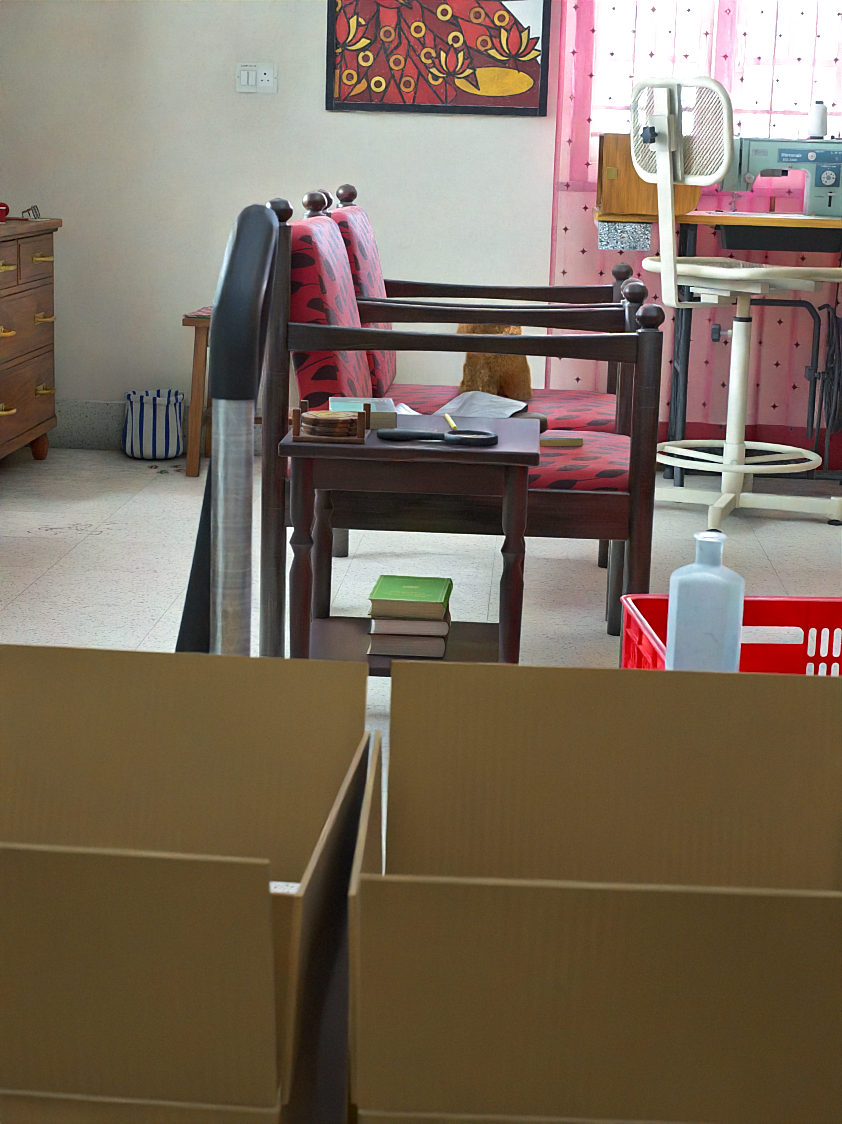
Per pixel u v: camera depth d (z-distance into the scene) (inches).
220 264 240.88
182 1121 40.17
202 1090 39.69
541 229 237.71
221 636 61.16
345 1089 51.89
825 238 220.22
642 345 133.60
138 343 243.45
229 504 60.26
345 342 135.05
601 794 51.45
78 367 244.51
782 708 51.37
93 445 245.90
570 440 143.82
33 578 174.40
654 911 37.00
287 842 51.78
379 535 197.93
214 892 37.56
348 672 52.47
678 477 221.48
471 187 237.21
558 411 165.37
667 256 201.94
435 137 236.27
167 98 237.25
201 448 245.15
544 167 236.22
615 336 133.89
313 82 235.84
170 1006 38.85
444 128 236.00
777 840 51.36
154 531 196.57
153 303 242.34
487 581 178.62
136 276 241.80
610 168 212.45
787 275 200.11
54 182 240.09
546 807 51.48
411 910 37.18
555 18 232.67
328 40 233.60
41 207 240.79
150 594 169.68
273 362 135.22
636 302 154.76
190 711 52.61
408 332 134.76
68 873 37.71
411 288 181.72
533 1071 39.10
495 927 37.32
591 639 158.74
